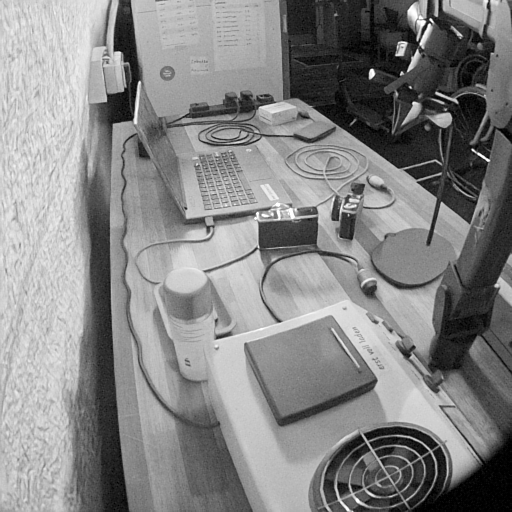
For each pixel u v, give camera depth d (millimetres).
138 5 1411
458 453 175
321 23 7316
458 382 348
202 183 924
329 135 1159
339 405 265
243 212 805
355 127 3377
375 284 547
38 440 276
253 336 362
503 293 376
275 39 1548
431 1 456
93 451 466
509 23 246
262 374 297
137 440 355
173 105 1567
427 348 421
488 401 298
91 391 577
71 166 760
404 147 2895
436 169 2500
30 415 283
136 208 875
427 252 600
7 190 292
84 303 671
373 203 794
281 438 244
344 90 3619
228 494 277
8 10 246
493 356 362
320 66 5651
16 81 290
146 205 884
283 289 597
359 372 279
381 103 3922
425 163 2605
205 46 1509
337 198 720
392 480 161
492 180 315
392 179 876
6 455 193
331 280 599
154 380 448
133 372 462
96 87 1130
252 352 323
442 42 477
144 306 588
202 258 695
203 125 1330
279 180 938
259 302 576
